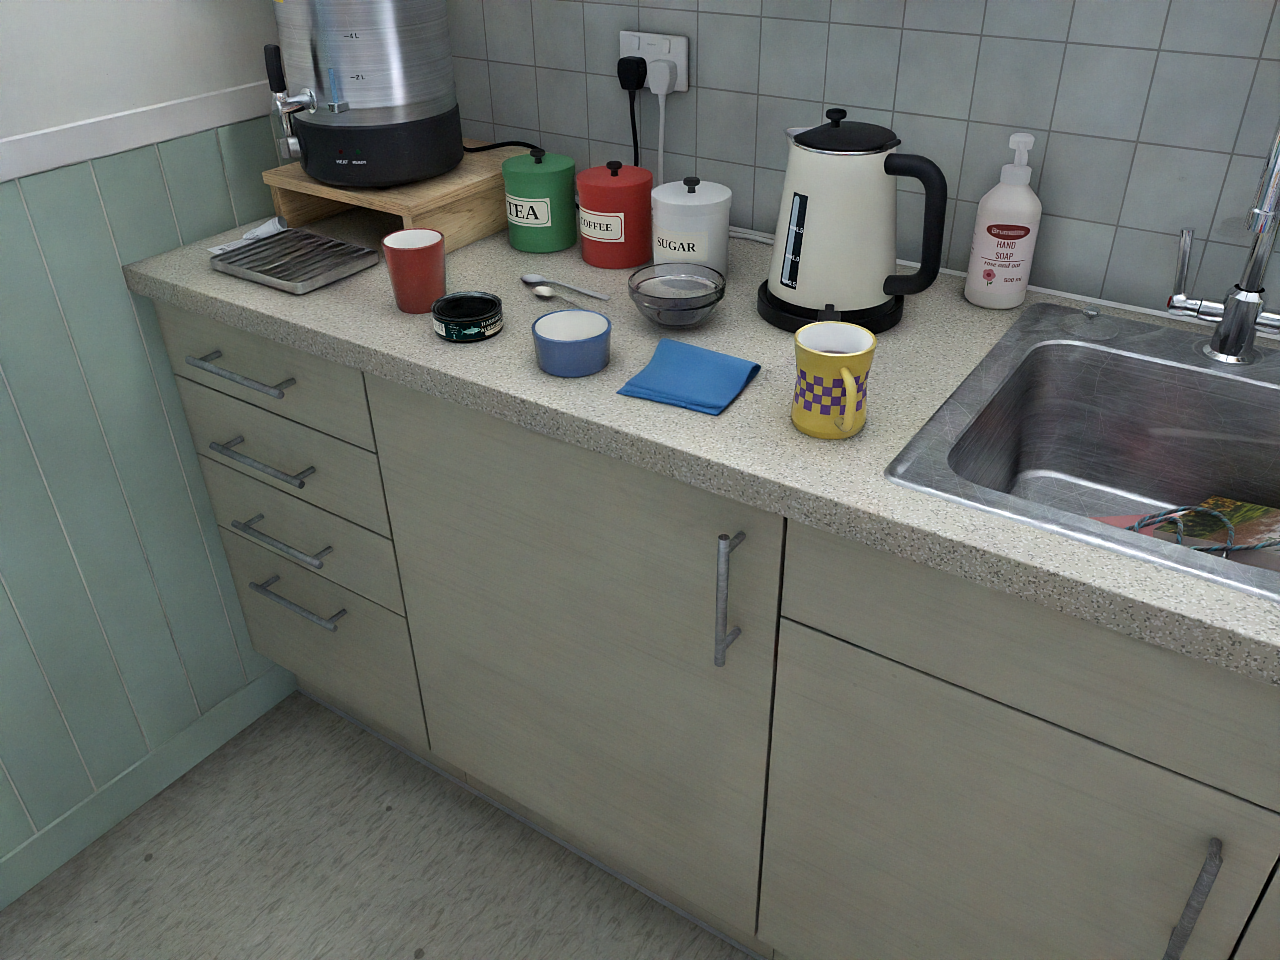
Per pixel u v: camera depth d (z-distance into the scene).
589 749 1.397
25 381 1.395
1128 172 1.210
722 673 1.169
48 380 1.421
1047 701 0.932
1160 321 1.248
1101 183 1.232
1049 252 1.303
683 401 1.081
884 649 1.014
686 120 1.513
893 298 1.248
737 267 1.421
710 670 1.178
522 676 1.408
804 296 1.213
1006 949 1.111
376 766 1.839
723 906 1.386
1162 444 1.188
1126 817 0.941
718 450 1.006
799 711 1.125
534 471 1.195
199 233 1.548
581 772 1.435
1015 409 1.188
